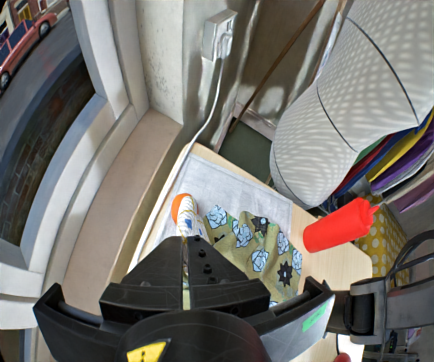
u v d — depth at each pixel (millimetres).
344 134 266
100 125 252
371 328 128
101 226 266
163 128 391
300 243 317
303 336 51
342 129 264
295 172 379
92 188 267
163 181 415
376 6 92
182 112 378
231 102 1225
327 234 247
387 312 105
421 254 920
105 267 240
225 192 317
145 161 347
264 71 1172
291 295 263
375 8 96
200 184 310
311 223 343
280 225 320
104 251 251
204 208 295
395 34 80
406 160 469
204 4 237
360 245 1159
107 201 288
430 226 848
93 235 253
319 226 274
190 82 351
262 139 1631
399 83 110
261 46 1029
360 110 208
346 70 206
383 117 171
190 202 162
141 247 236
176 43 241
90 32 136
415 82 81
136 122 372
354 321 161
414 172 433
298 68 1019
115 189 303
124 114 316
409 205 583
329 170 320
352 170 798
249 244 265
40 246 125
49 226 152
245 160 1477
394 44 90
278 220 323
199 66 361
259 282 63
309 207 425
